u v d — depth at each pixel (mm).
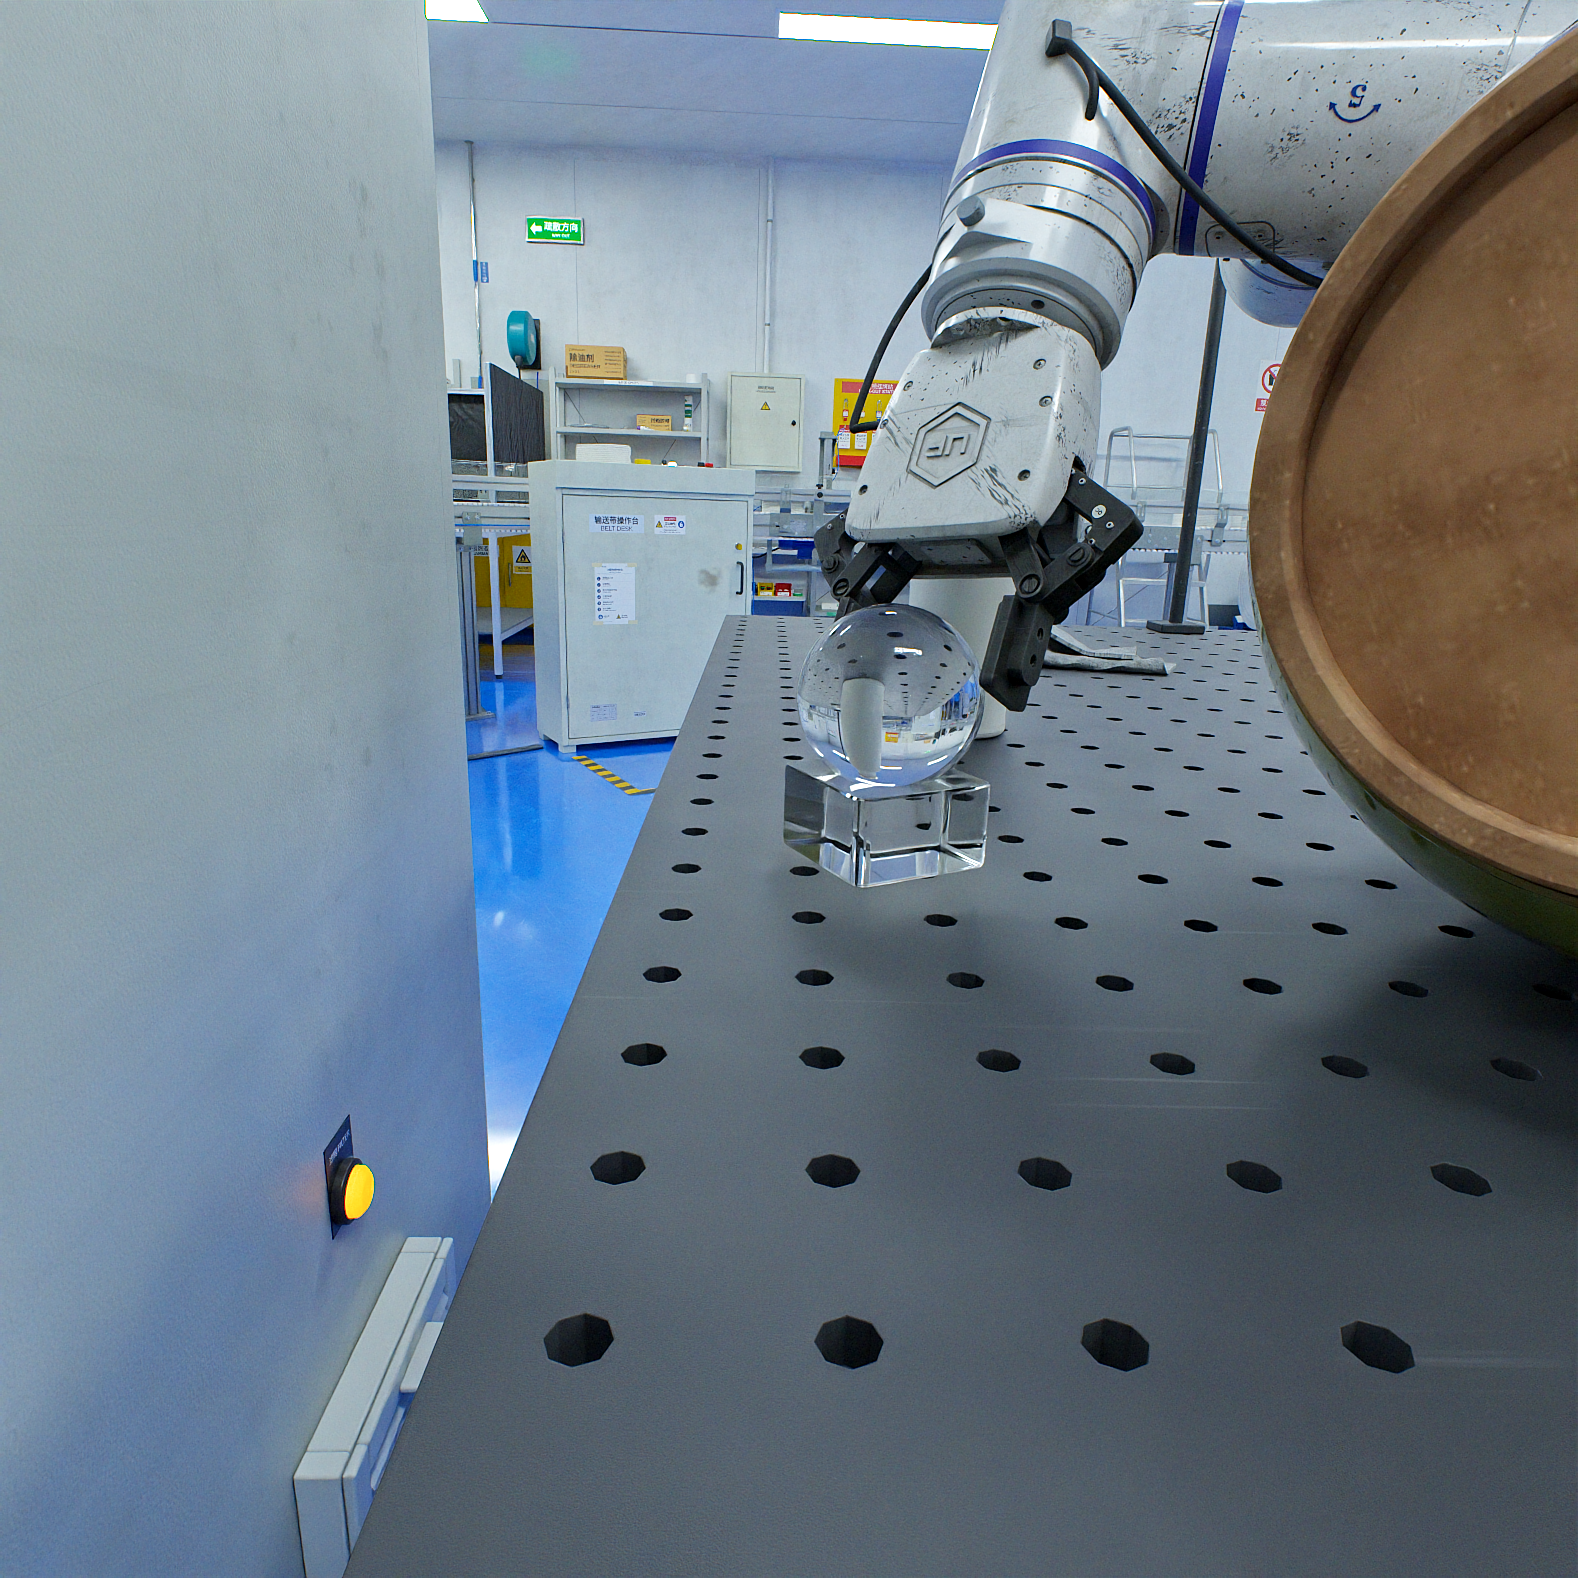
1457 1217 232
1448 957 373
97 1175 301
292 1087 429
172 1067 339
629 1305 199
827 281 6637
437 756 618
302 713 431
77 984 290
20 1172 269
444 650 628
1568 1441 176
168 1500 342
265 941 403
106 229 295
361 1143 509
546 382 6733
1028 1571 151
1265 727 781
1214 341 1322
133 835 315
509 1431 171
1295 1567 153
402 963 564
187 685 343
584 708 3677
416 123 557
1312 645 284
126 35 303
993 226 442
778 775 593
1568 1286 212
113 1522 312
